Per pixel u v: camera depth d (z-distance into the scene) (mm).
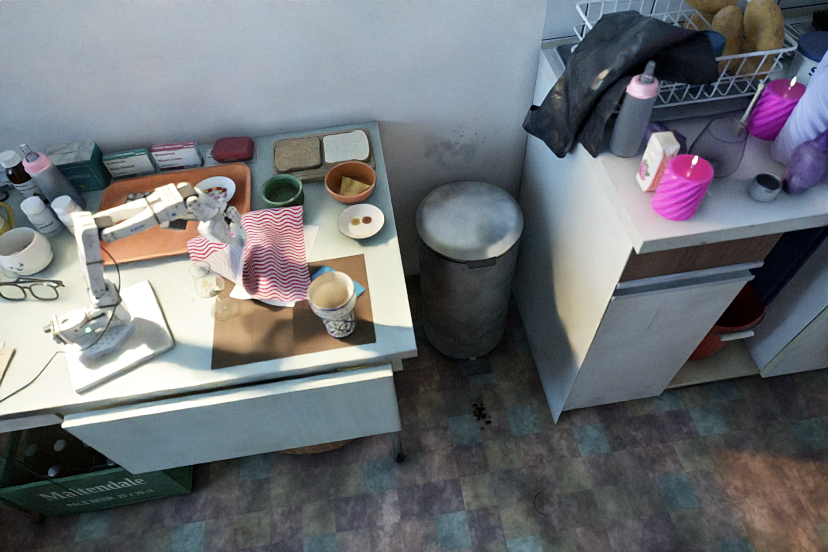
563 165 1231
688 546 1417
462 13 1172
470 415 1658
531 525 1466
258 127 1324
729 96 1080
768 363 1533
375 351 968
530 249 1609
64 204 1113
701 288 1104
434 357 1783
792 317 1415
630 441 1588
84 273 911
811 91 901
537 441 1601
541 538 1446
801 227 945
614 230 1014
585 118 1080
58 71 1142
